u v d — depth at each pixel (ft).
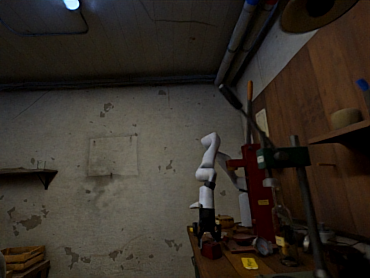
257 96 4.576
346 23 2.227
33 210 5.281
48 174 5.502
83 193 5.413
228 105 6.146
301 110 3.071
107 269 4.961
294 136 1.993
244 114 1.947
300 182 1.902
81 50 4.945
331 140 2.116
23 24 4.087
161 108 6.080
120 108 6.057
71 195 5.395
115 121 5.955
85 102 6.098
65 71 5.765
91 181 5.496
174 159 5.691
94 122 5.940
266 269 2.083
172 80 6.060
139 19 4.137
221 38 4.825
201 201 2.842
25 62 5.266
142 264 5.008
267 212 2.884
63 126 5.886
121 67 5.737
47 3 3.667
